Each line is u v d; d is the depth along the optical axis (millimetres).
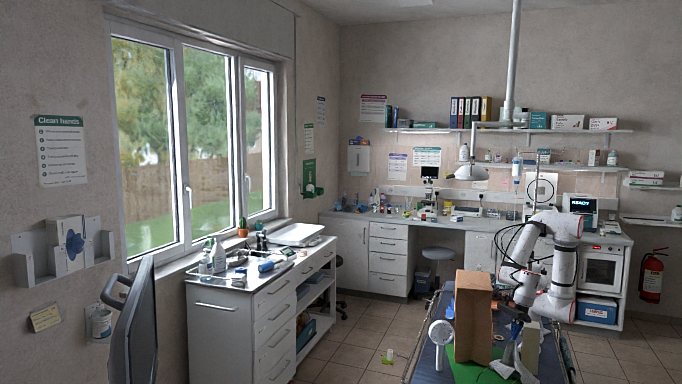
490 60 4304
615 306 3749
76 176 1921
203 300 2504
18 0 1669
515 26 2138
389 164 4799
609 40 3945
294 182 3953
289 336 2836
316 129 4349
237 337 2455
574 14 4009
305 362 3336
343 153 4975
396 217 4324
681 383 3176
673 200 3950
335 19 4501
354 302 4449
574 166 3956
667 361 3460
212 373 2555
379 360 3374
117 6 2072
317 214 4512
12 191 1684
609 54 3959
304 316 3445
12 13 1652
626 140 4006
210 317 2503
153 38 2381
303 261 3085
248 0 2992
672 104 3854
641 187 3846
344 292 4640
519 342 2159
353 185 4987
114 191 2113
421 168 4389
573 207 3829
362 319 4069
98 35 1986
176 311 2581
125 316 881
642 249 4086
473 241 4019
